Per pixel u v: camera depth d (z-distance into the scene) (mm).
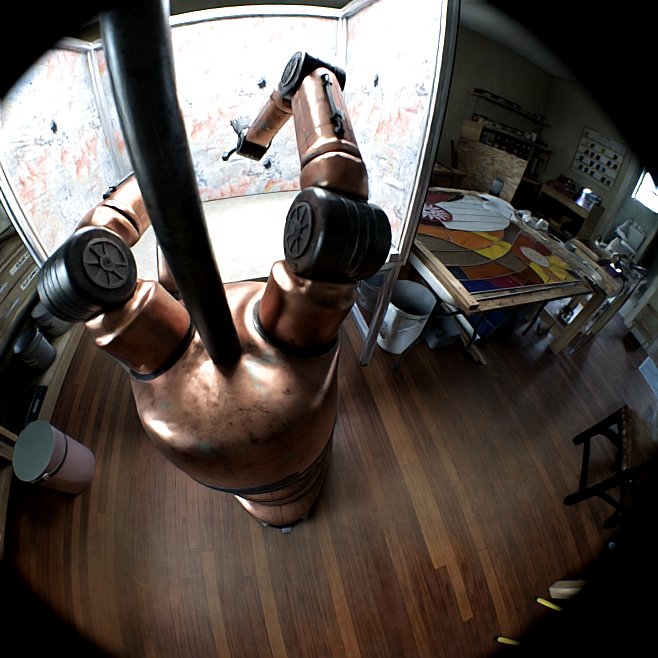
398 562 792
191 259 221
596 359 1413
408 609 648
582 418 1110
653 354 1375
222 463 290
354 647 556
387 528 894
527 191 2330
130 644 469
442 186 2155
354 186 273
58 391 1269
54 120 518
